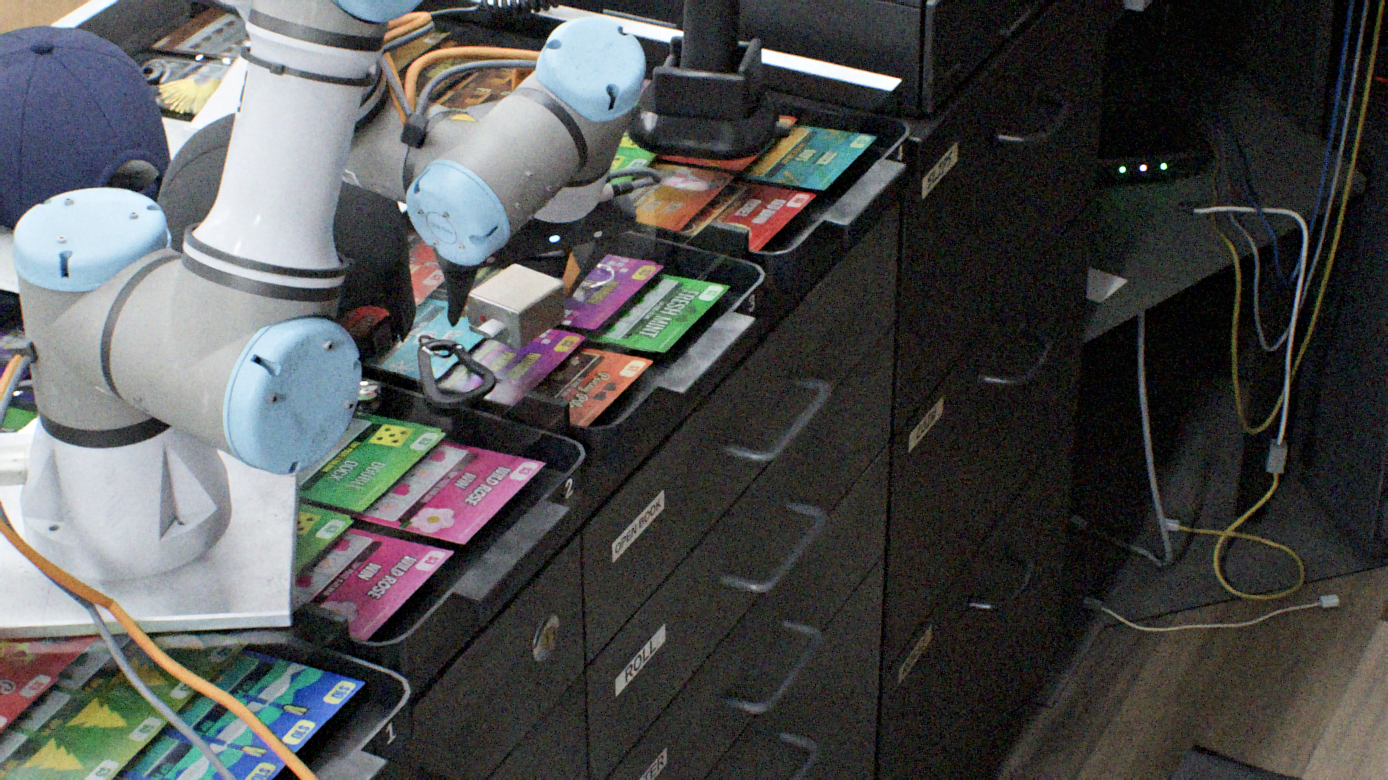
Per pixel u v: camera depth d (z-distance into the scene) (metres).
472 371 1.787
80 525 1.565
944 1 2.167
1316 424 3.366
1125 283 2.883
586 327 1.914
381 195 1.797
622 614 1.915
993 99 2.318
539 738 1.841
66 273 1.499
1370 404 3.220
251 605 1.558
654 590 1.962
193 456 1.587
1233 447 3.513
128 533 1.566
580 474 1.752
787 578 2.194
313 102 1.423
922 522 2.467
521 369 1.869
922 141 2.184
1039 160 2.516
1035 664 2.955
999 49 2.327
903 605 2.478
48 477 1.575
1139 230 2.982
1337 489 3.338
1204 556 3.308
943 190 2.295
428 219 1.574
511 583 1.656
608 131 1.617
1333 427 3.323
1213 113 3.218
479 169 1.558
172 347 1.456
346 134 1.446
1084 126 2.621
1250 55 3.283
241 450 1.446
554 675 1.838
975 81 2.274
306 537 1.702
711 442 1.982
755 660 2.176
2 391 1.515
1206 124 3.199
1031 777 2.966
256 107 1.429
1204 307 3.816
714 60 2.031
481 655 1.730
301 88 1.420
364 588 1.658
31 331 1.528
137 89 1.971
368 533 1.712
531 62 1.649
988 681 2.801
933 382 2.396
